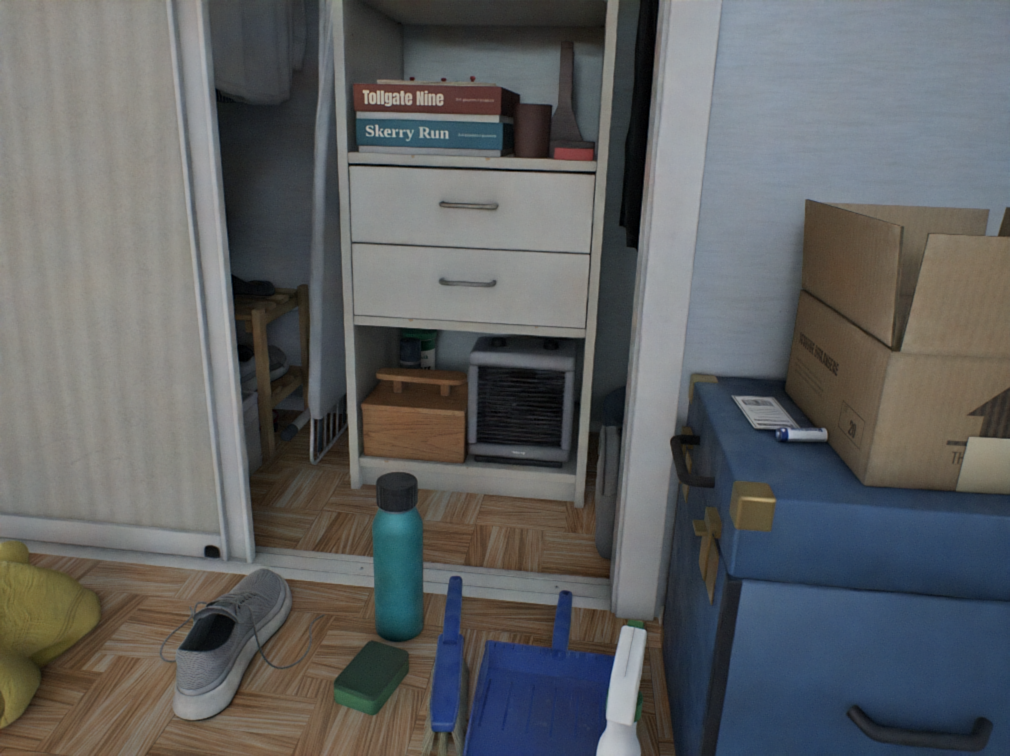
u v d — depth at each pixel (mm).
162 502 1227
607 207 1685
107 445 1205
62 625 987
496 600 1169
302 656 1028
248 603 1031
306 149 1727
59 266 1116
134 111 1028
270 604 1073
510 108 1373
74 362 1164
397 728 913
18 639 951
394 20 1544
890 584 644
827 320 768
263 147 1737
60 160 1063
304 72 1673
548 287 1335
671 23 870
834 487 656
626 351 1785
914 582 640
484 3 1306
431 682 981
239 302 1643
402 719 928
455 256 1337
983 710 672
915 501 634
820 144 903
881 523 627
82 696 946
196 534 1228
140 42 998
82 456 1218
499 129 1277
